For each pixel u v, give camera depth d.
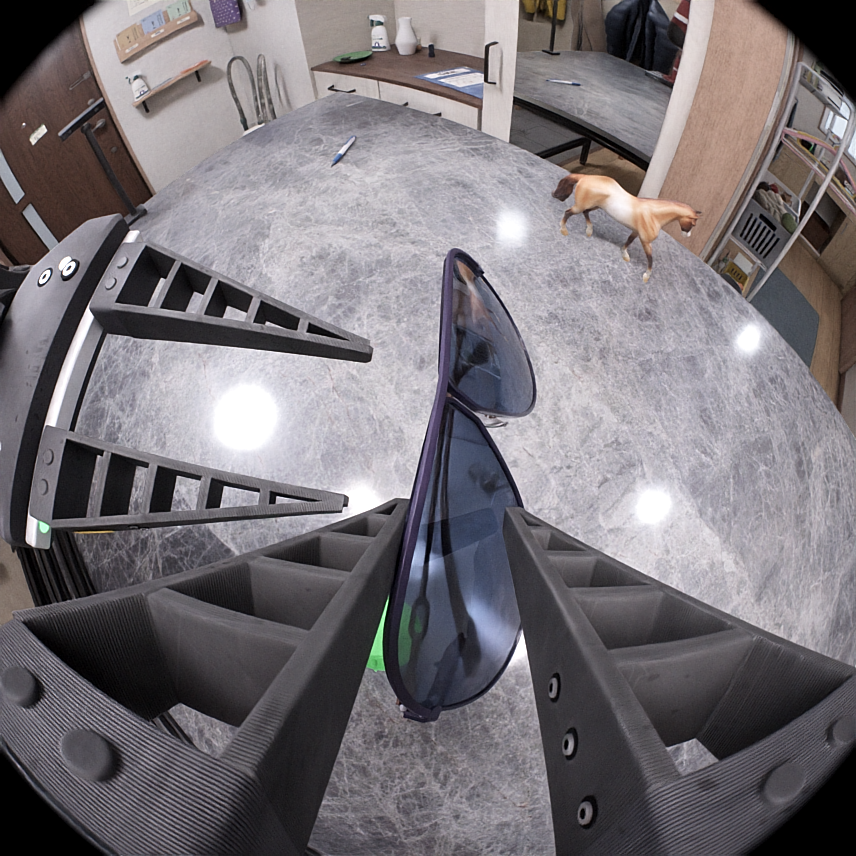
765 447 0.419
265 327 0.102
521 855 0.238
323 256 0.559
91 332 0.093
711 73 0.295
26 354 0.072
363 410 0.462
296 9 0.748
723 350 0.478
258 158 0.711
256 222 0.608
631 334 0.489
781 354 0.475
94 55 0.530
